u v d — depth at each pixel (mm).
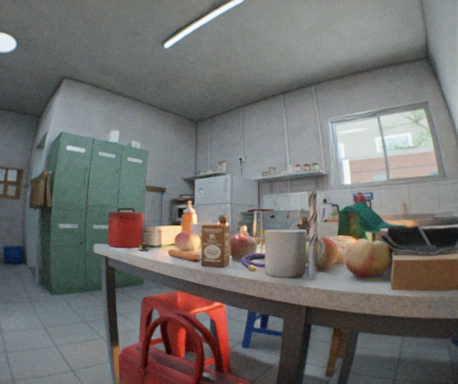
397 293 260
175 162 3809
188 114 3915
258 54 2298
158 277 644
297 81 2786
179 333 847
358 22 1603
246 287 419
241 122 3543
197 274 505
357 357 978
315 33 1868
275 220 2426
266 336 1384
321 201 2612
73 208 2190
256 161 3311
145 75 2712
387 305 261
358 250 372
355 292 295
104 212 2447
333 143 2658
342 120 2611
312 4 1498
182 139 3955
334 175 2616
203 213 2975
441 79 1641
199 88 3070
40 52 1990
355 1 1358
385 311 260
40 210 2324
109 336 818
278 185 3046
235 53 2300
